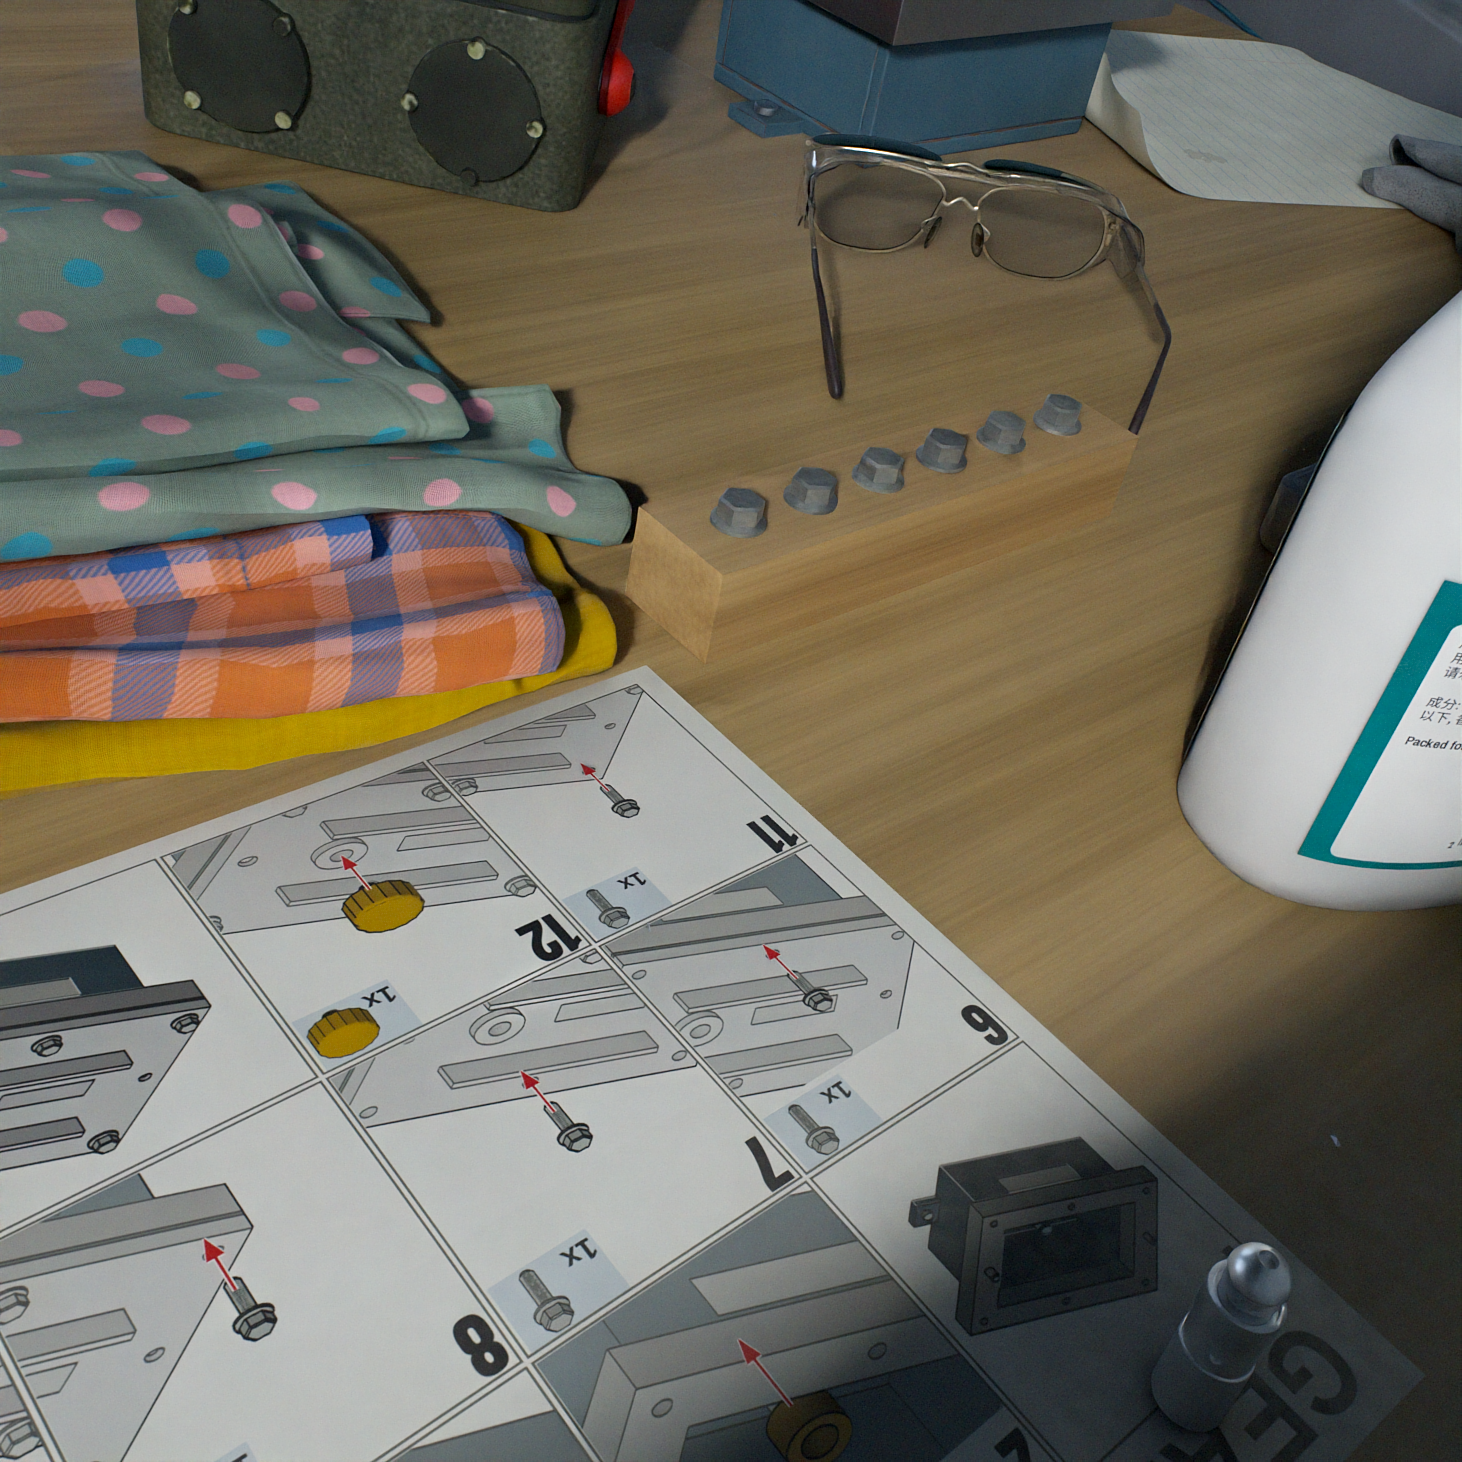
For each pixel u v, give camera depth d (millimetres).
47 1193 257
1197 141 769
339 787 336
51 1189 257
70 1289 246
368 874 319
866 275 590
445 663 336
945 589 437
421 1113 278
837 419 501
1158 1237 286
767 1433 246
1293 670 333
